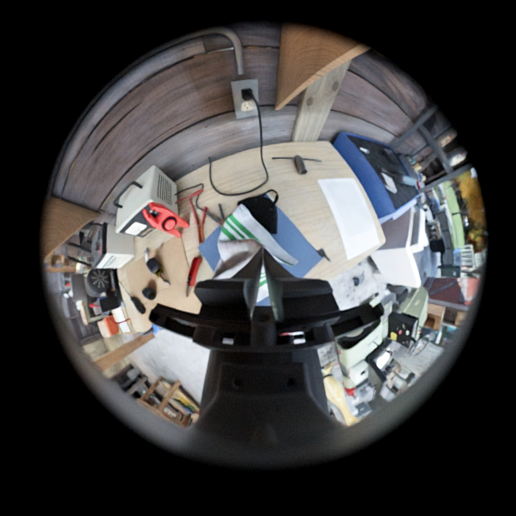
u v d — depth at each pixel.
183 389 0.867
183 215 0.312
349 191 0.327
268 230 0.295
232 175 0.328
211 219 0.310
